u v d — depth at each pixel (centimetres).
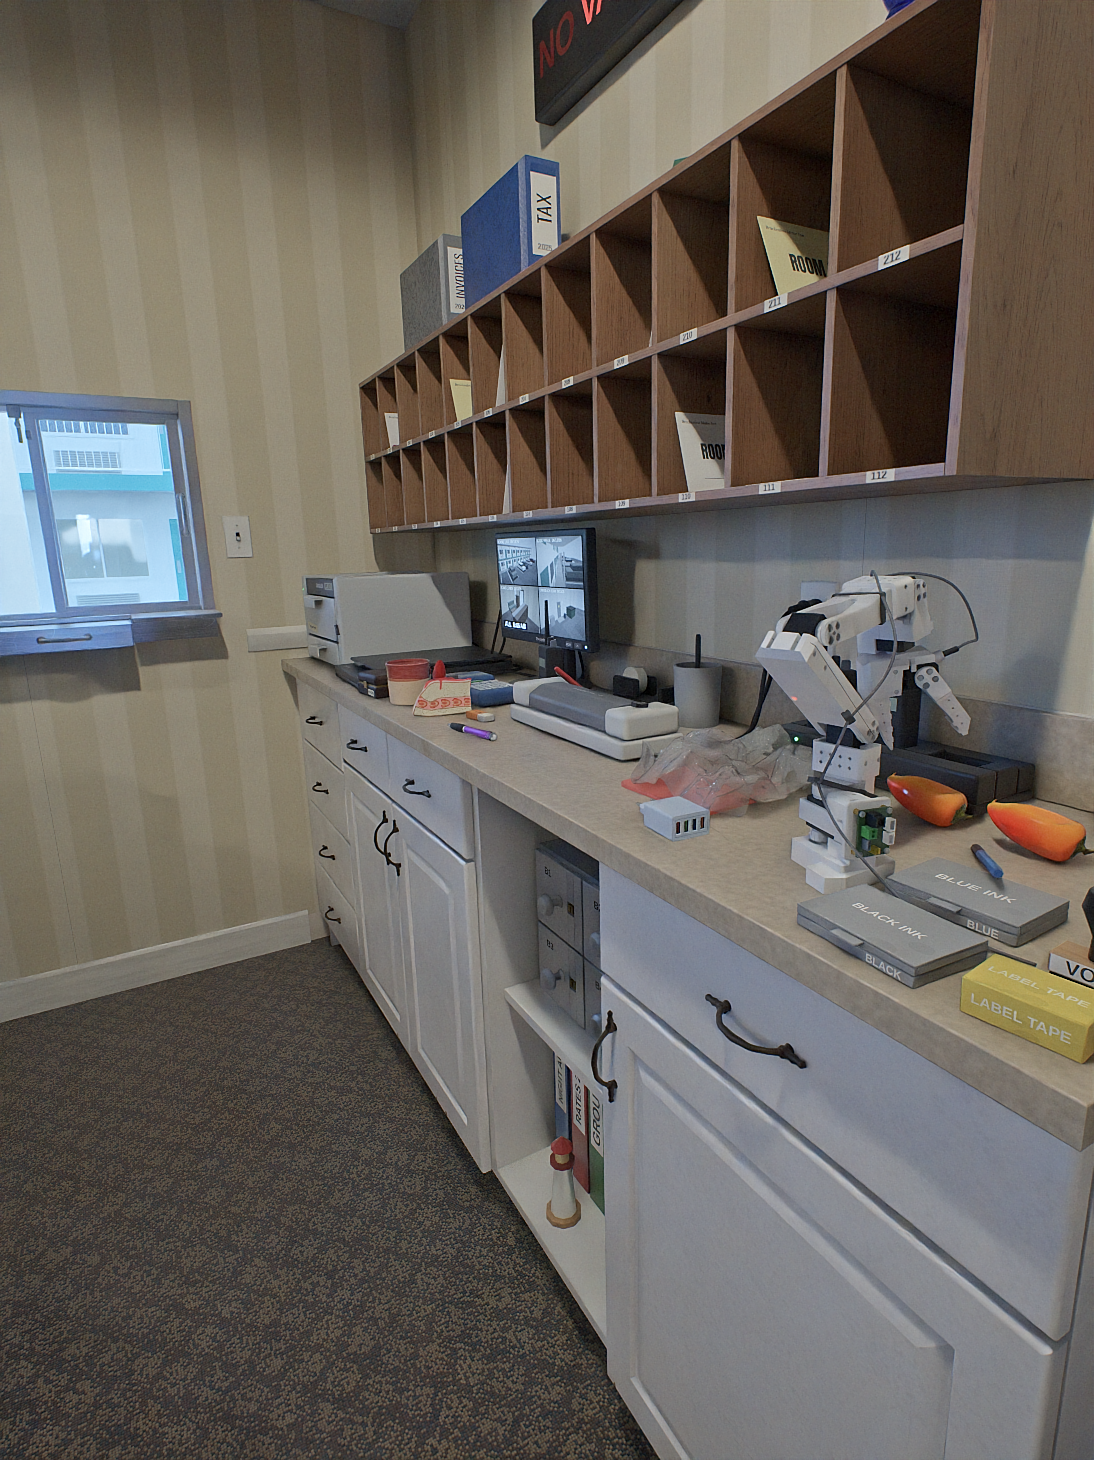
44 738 203.3
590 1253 121.9
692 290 105.1
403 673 153.0
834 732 72.6
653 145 134.0
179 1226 143.7
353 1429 109.6
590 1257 121.2
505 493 148.4
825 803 68.6
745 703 129.5
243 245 205.5
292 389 217.5
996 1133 49.7
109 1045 197.9
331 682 185.2
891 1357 60.1
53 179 184.2
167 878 224.3
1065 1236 46.8
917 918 58.7
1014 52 64.3
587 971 116.1
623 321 117.4
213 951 233.2
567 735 121.2
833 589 112.7
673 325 104.6
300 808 239.5
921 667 74.8
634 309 118.0
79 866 212.6
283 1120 169.9
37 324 187.5
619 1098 92.1
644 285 118.1
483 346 153.1
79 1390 115.8
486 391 155.0
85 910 215.3
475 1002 132.8
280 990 220.7
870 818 64.9
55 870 210.0
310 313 216.3
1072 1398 51.1
